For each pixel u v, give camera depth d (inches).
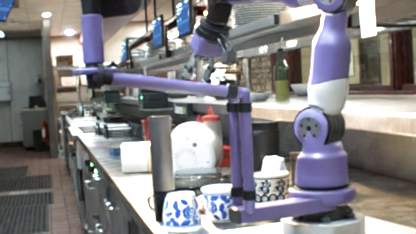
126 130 167.50
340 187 45.91
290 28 103.43
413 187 70.90
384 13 76.32
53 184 354.25
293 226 45.43
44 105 602.57
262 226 53.46
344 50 44.84
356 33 108.91
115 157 119.84
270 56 336.33
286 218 47.28
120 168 102.52
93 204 154.06
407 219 55.17
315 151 45.51
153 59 207.84
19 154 545.93
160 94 153.51
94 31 39.65
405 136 76.21
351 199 45.54
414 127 51.97
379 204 62.51
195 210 55.79
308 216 45.86
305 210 44.27
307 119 45.63
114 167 104.25
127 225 84.68
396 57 216.59
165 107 153.89
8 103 628.43
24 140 574.02
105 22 448.62
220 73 677.60
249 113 42.00
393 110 59.35
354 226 44.87
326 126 45.12
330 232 44.24
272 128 75.82
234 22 126.26
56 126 521.23
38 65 634.29
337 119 46.09
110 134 167.23
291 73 313.88
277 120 83.51
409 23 84.65
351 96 113.80
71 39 641.20
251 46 126.39
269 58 339.77
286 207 43.68
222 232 52.03
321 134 45.26
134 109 311.68
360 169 87.99
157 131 59.15
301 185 46.06
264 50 138.40
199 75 168.37
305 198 45.24
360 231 45.24
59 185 349.38
